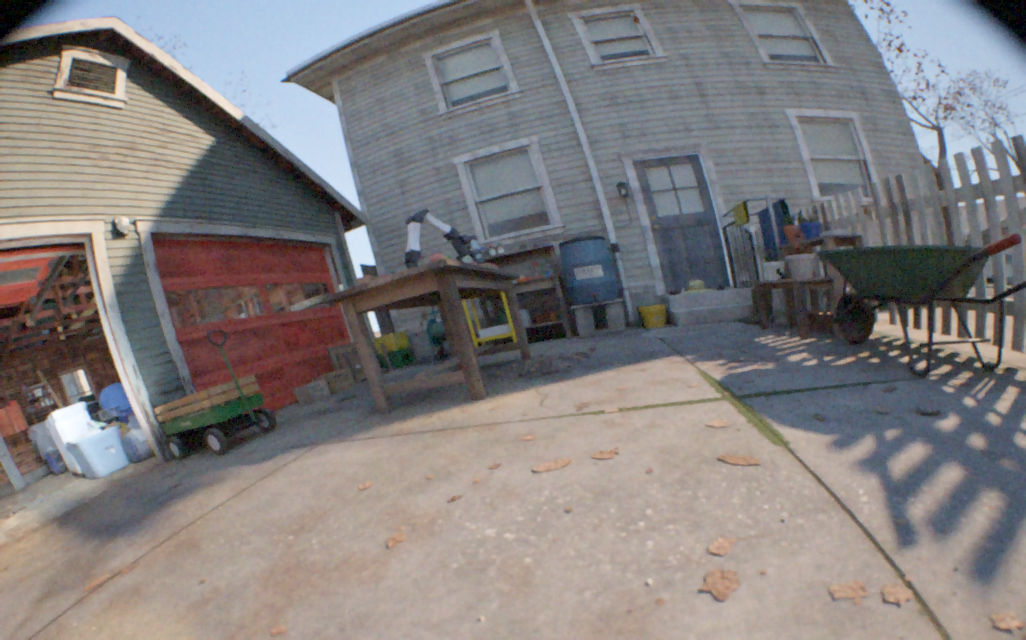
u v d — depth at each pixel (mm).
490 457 1119
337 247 4377
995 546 287
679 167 3585
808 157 2970
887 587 333
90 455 2206
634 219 3967
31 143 782
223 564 739
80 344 5175
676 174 3639
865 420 792
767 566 460
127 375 1962
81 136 1129
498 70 3378
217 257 2791
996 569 256
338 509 954
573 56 3028
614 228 4067
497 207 4353
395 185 4333
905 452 599
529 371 2401
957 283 805
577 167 3808
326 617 536
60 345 4761
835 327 1866
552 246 4234
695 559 522
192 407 1942
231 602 590
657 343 2686
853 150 2795
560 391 1757
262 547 802
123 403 5953
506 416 1520
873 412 821
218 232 2629
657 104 3169
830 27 1760
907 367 1087
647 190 3778
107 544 931
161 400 2222
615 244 4056
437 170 4143
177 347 2345
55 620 489
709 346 2214
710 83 2845
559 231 4212
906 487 499
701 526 596
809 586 396
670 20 2435
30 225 1047
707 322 3514
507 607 512
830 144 2869
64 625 476
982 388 734
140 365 2054
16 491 3566
